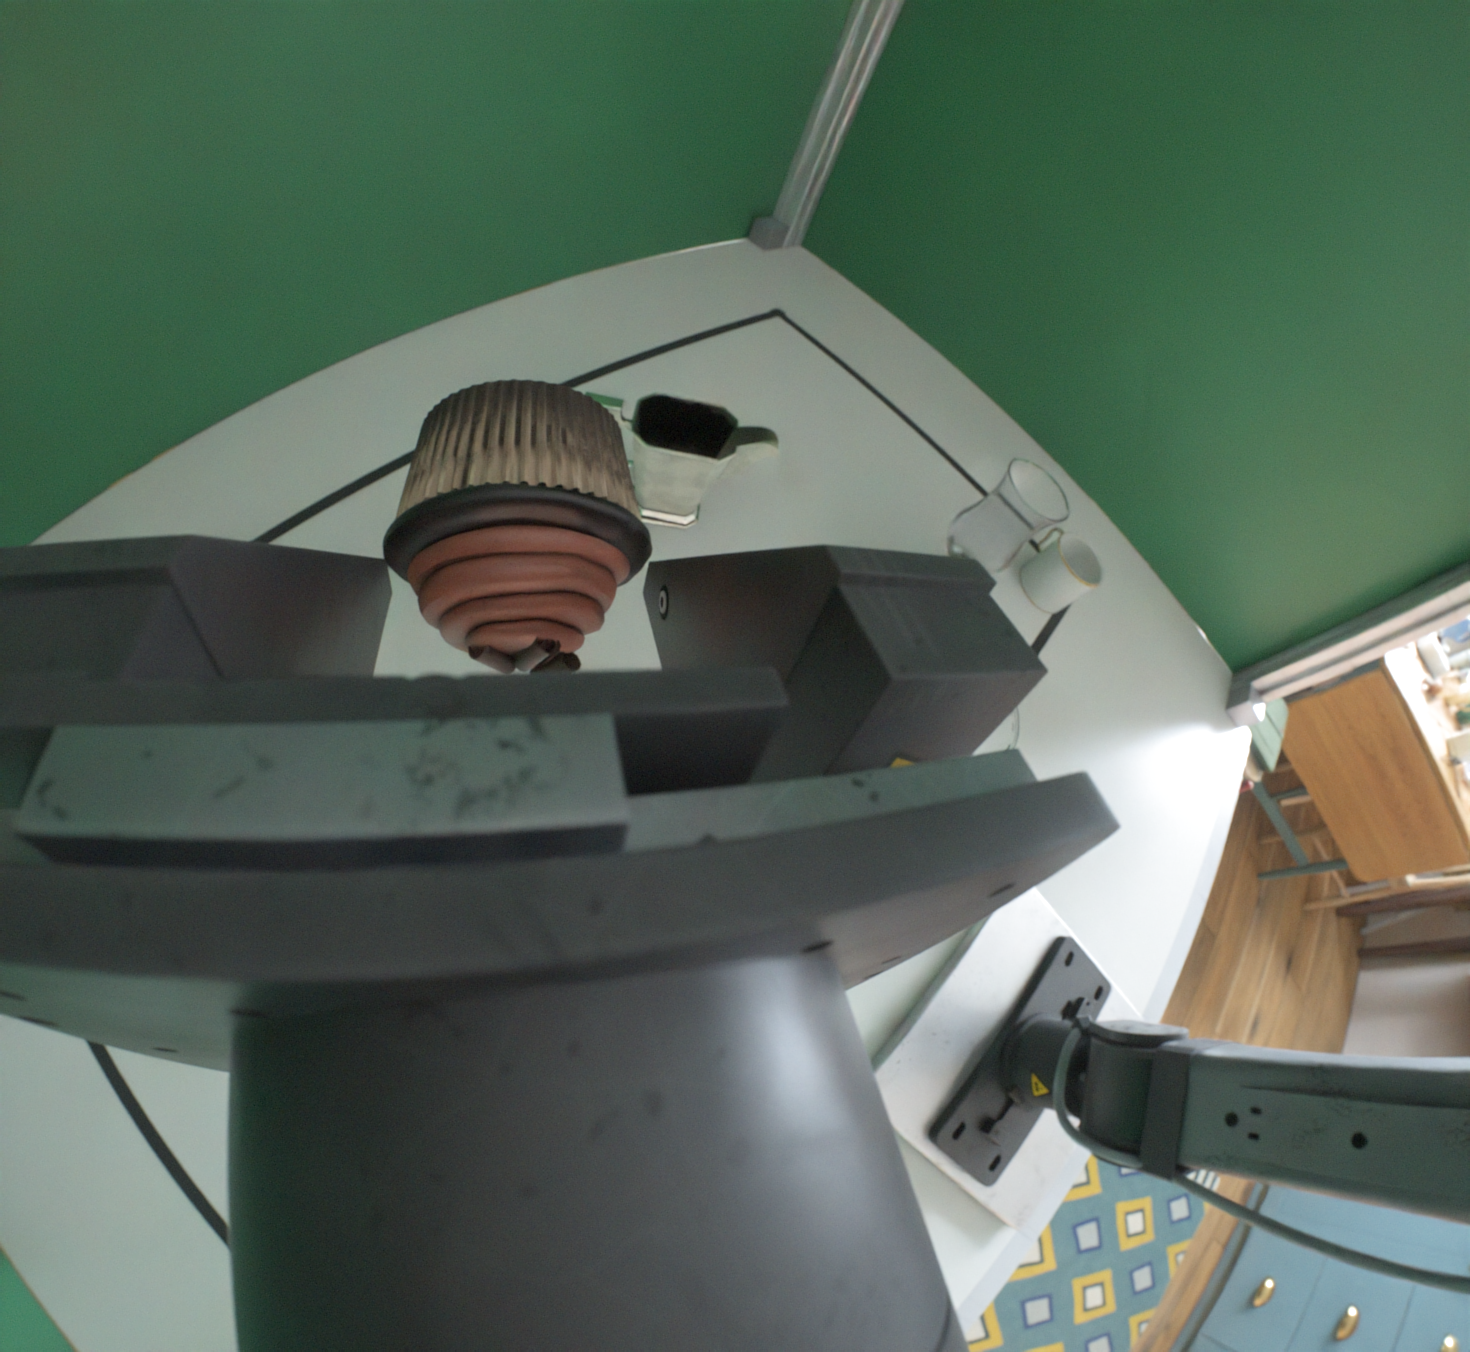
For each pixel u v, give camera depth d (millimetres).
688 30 347
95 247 194
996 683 59
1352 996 1390
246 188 246
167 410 323
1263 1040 1206
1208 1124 162
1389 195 214
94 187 167
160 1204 165
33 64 91
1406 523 345
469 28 251
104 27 105
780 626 74
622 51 336
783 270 659
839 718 62
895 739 63
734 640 90
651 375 507
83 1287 116
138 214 202
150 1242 151
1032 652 63
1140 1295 796
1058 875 407
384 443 404
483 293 484
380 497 385
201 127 191
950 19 370
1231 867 1433
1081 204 429
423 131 303
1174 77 282
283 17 170
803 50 428
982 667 58
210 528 337
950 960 354
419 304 442
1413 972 1218
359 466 390
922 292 631
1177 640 579
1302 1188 113
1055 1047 284
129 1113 182
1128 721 498
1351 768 1020
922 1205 280
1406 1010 1143
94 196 171
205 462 354
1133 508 597
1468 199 164
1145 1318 762
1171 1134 173
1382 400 314
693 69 390
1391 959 1349
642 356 515
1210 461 491
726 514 459
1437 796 827
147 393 298
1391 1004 1219
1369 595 408
